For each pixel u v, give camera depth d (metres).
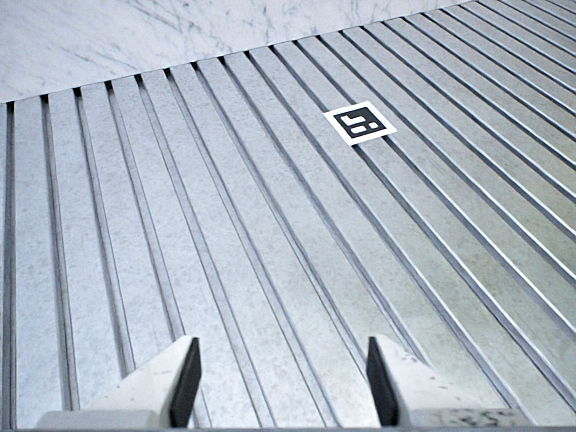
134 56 0.484
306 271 0.328
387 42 0.557
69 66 0.461
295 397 0.254
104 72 0.483
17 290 0.303
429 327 0.285
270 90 0.479
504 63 0.521
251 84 0.487
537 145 0.415
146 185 0.375
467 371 0.265
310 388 0.269
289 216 0.351
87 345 0.275
